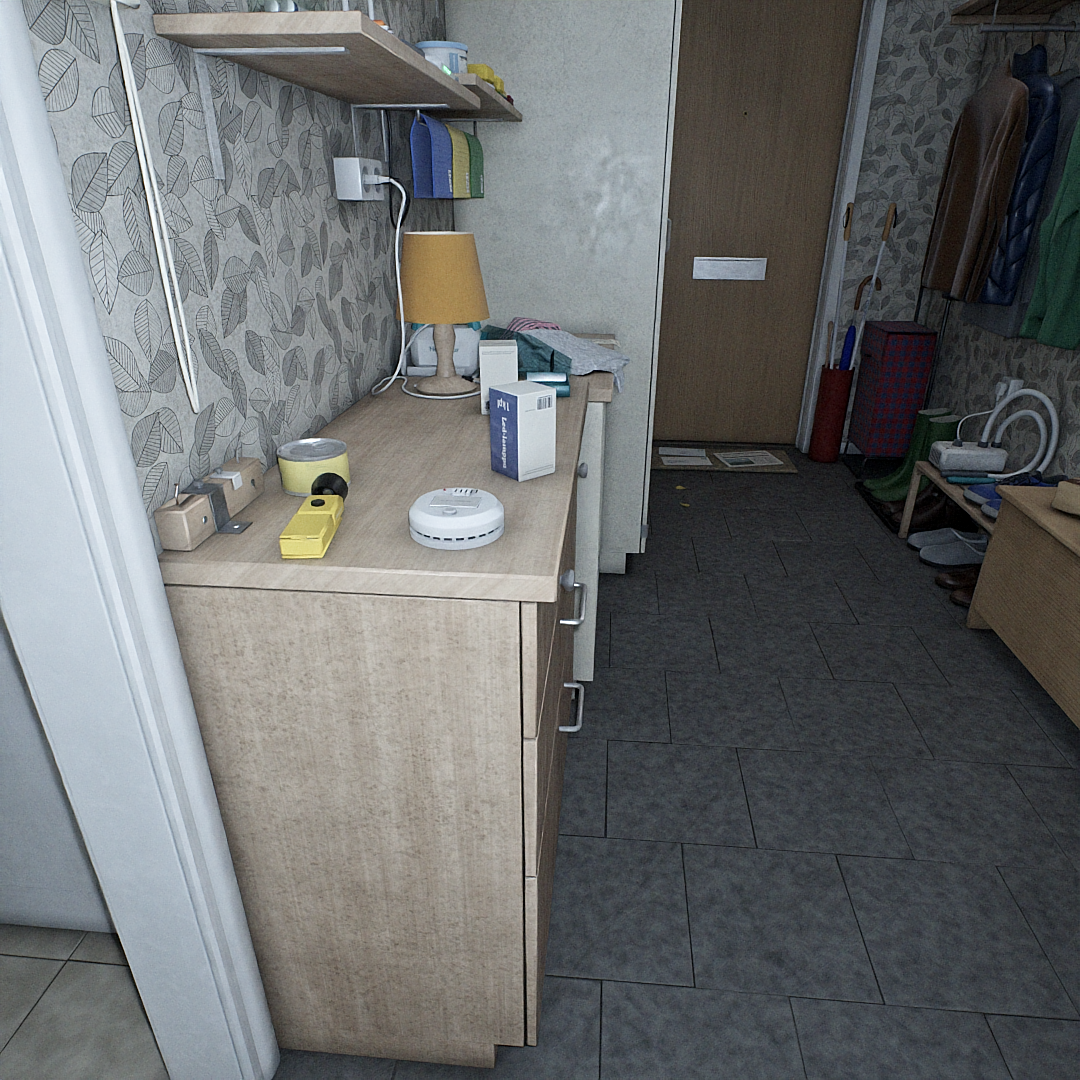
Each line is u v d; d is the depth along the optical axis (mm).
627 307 2157
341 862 928
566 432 1183
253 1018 1011
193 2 796
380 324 1478
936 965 1241
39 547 671
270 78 976
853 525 2920
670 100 1929
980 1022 1155
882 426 3277
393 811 883
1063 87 2327
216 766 876
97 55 654
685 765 1677
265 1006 1039
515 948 969
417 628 768
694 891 1372
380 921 969
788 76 3175
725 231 3454
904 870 1416
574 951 1261
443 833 891
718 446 3845
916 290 3397
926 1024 1152
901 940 1282
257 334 970
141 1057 1101
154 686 761
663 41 1875
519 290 2163
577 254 2108
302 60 865
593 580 1740
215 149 844
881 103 3101
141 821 813
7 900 1272
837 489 3283
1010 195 2340
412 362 1596
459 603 751
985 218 2395
